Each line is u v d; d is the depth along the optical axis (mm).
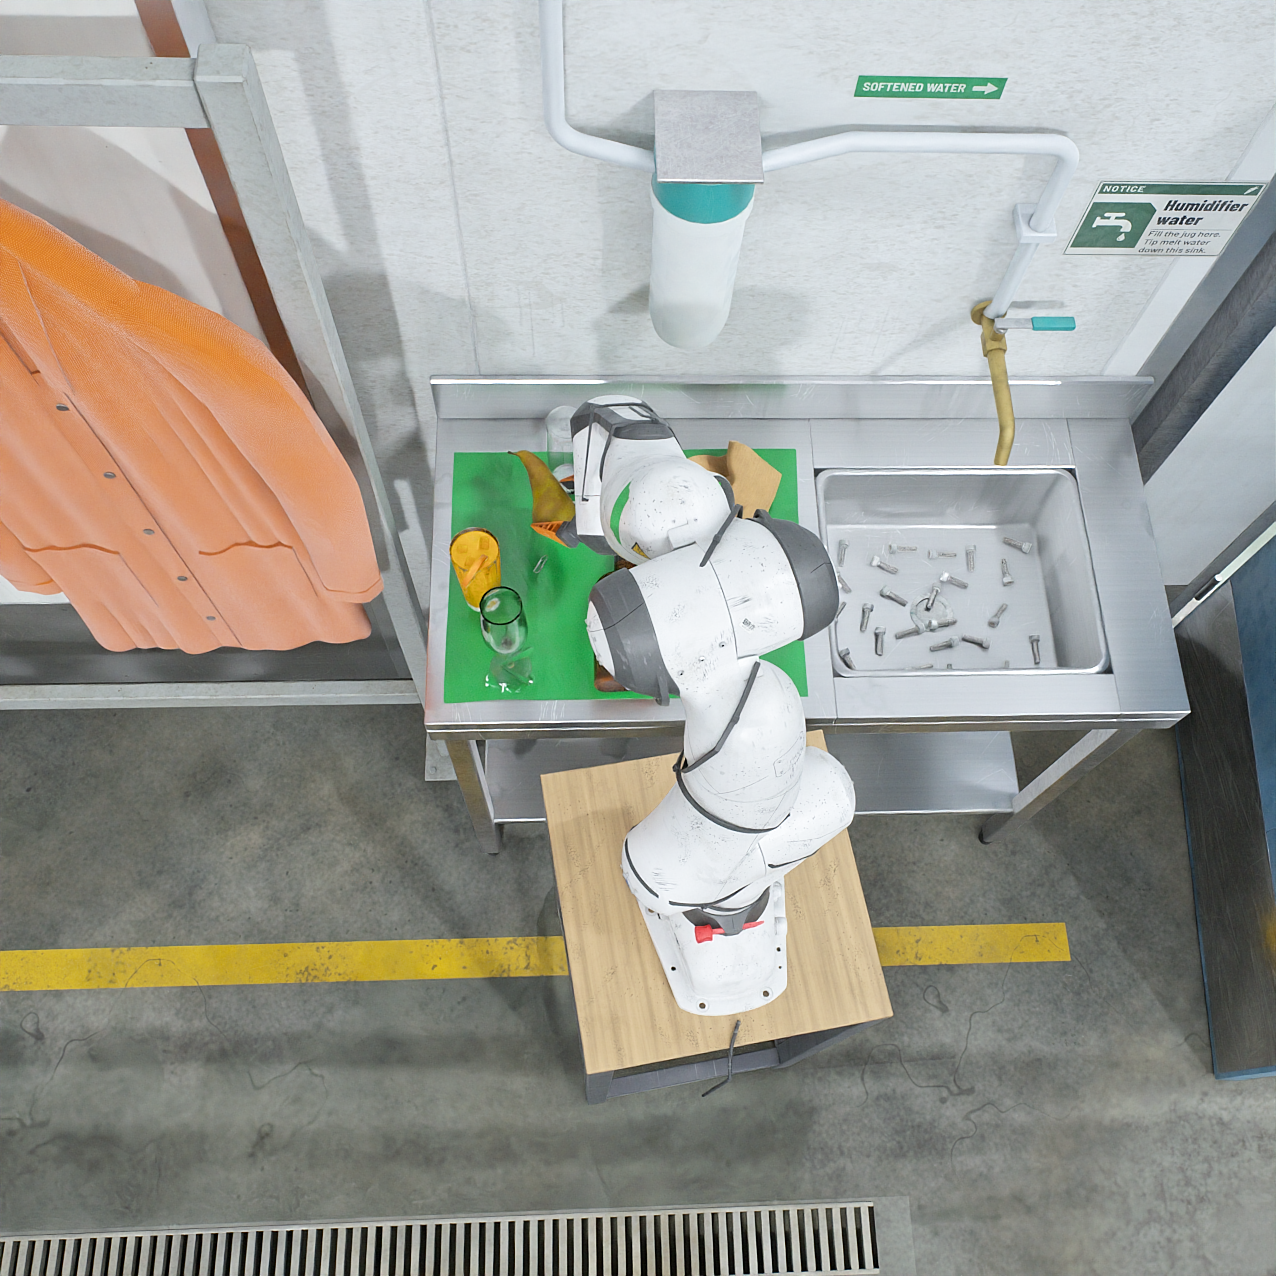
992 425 1967
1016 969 2526
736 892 1328
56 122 1029
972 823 2641
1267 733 2344
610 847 1654
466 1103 2372
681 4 1261
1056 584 1996
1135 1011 2506
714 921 1491
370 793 2597
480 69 1327
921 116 1409
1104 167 1493
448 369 1823
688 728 1118
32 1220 2256
